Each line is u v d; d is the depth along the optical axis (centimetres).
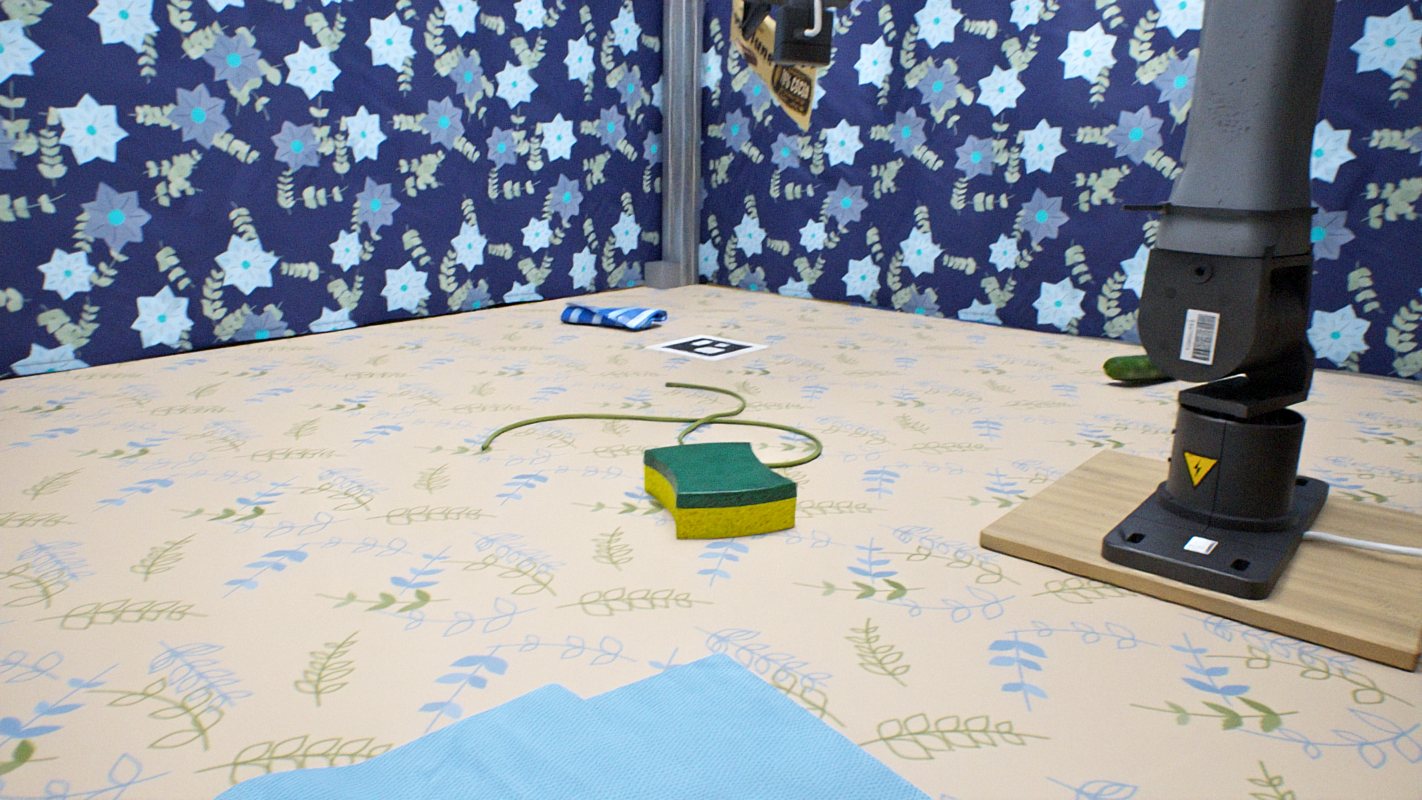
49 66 82.9
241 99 96.8
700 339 106.3
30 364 86.2
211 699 37.5
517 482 61.6
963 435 73.3
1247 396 51.1
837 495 60.4
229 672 39.4
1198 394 51.3
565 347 101.2
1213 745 35.8
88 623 43.1
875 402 82.1
